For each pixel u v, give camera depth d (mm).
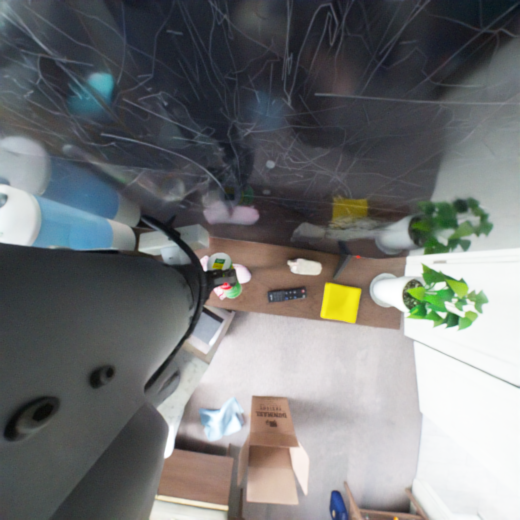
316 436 1305
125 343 53
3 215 258
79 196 225
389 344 1340
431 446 1299
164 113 76
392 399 1318
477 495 1277
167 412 584
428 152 77
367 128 70
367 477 1288
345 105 62
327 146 83
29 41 52
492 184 91
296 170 107
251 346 1343
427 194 111
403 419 1310
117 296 59
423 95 54
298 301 509
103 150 110
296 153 91
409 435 1303
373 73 50
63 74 62
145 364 63
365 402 1318
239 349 1342
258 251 517
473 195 104
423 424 1307
